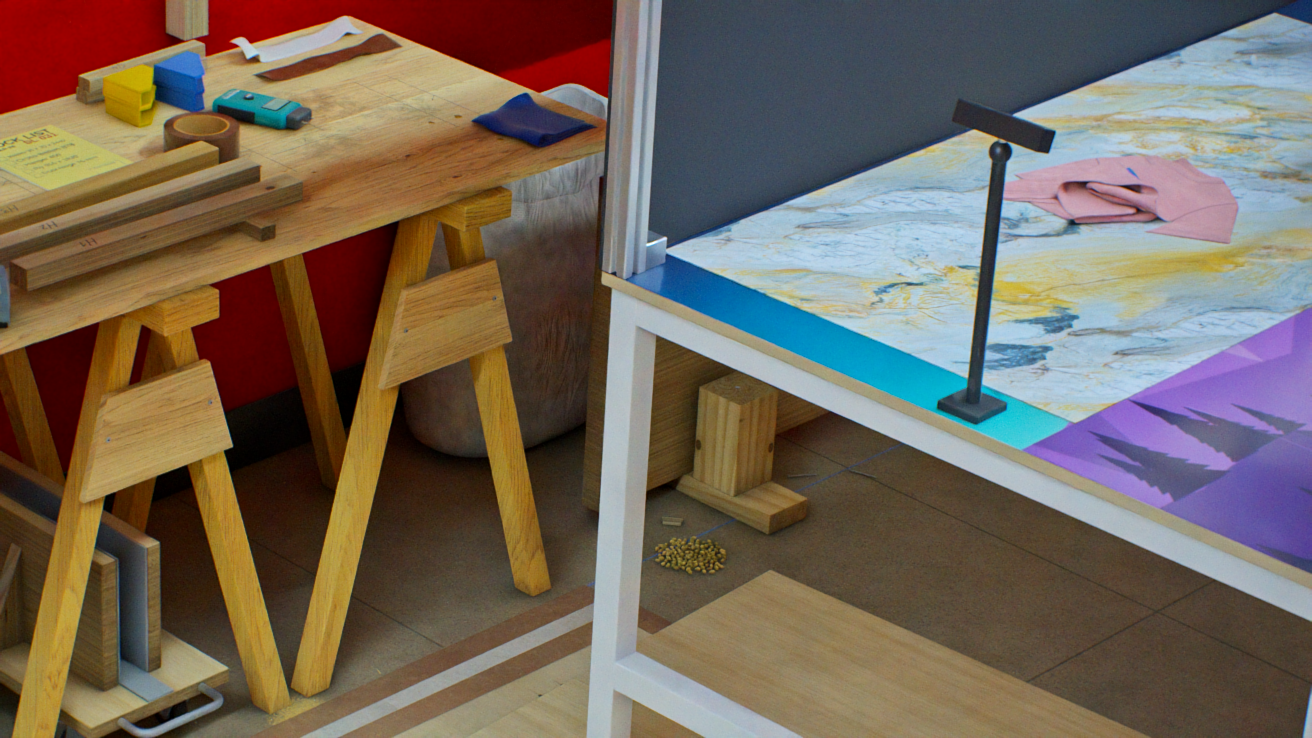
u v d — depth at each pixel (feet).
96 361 14.522
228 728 15.867
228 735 15.813
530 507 16.816
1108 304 14.284
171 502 17.803
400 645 16.610
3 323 13.802
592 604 17.041
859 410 13.635
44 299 14.078
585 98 18.422
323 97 16.230
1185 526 12.622
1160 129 16.091
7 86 16.126
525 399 18.268
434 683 16.297
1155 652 16.883
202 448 14.970
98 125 15.789
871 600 17.218
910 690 16.426
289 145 15.679
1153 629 17.086
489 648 16.610
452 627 16.788
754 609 17.056
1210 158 15.794
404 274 15.590
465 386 18.097
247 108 15.855
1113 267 14.629
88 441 14.580
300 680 16.165
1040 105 16.299
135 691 15.371
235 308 17.736
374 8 17.678
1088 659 16.793
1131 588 17.452
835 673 16.536
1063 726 16.196
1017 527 17.984
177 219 14.461
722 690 16.347
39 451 16.337
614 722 15.299
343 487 15.915
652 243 14.364
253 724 15.908
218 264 14.467
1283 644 17.012
